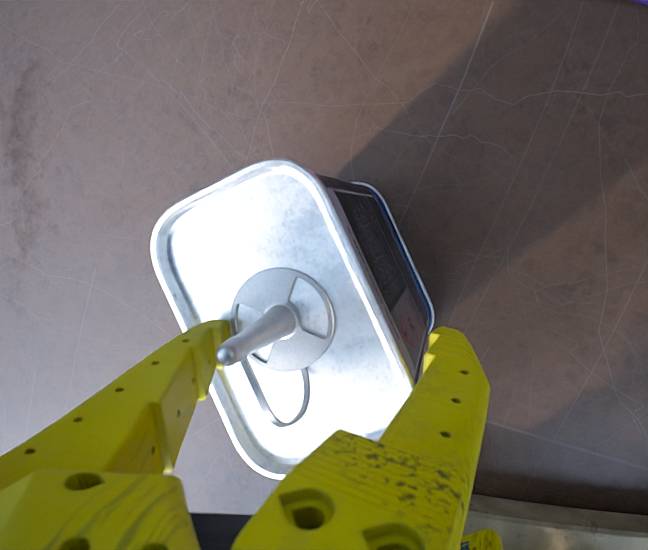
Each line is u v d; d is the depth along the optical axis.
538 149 0.210
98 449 0.085
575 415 0.218
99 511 0.057
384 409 0.128
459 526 0.072
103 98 0.250
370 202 0.192
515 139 0.211
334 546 0.054
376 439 0.128
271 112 0.232
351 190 0.168
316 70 0.226
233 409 0.136
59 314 0.270
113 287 0.261
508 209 0.215
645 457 0.214
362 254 0.138
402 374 0.122
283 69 0.229
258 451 0.137
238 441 0.134
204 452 0.260
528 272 0.216
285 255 0.129
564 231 0.211
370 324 0.126
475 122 0.214
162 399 0.099
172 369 0.108
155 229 0.132
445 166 0.218
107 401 0.098
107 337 0.265
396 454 0.069
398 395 0.127
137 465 0.091
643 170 0.202
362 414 0.129
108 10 0.244
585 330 0.214
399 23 0.216
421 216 0.223
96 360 0.268
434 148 0.219
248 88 0.234
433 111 0.217
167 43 0.240
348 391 0.130
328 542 0.054
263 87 0.232
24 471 0.078
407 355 0.136
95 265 0.262
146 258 0.255
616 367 0.212
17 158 0.265
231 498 0.259
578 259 0.211
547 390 0.220
